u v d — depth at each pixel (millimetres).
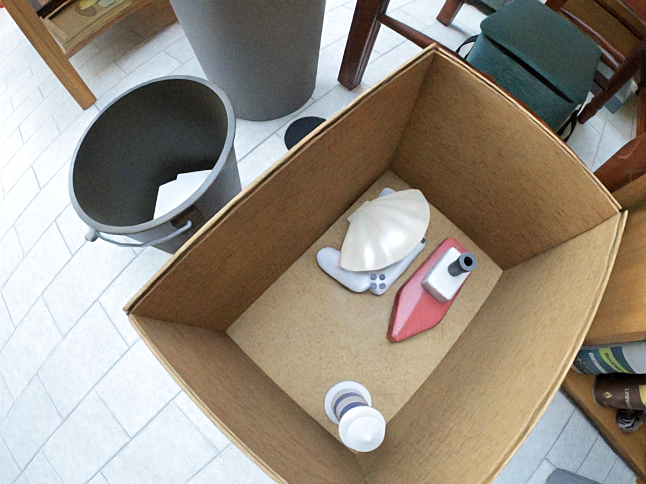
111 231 252
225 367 261
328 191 321
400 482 221
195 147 423
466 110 286
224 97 297
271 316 410
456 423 232
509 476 337
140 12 661
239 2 276
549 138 230
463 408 243
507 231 365
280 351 396
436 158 377
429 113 330
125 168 368
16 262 434
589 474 319
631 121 571
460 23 635
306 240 395
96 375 383
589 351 295
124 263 438
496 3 600
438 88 292
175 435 362
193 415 373
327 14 624
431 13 642
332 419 356
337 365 391
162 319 226
